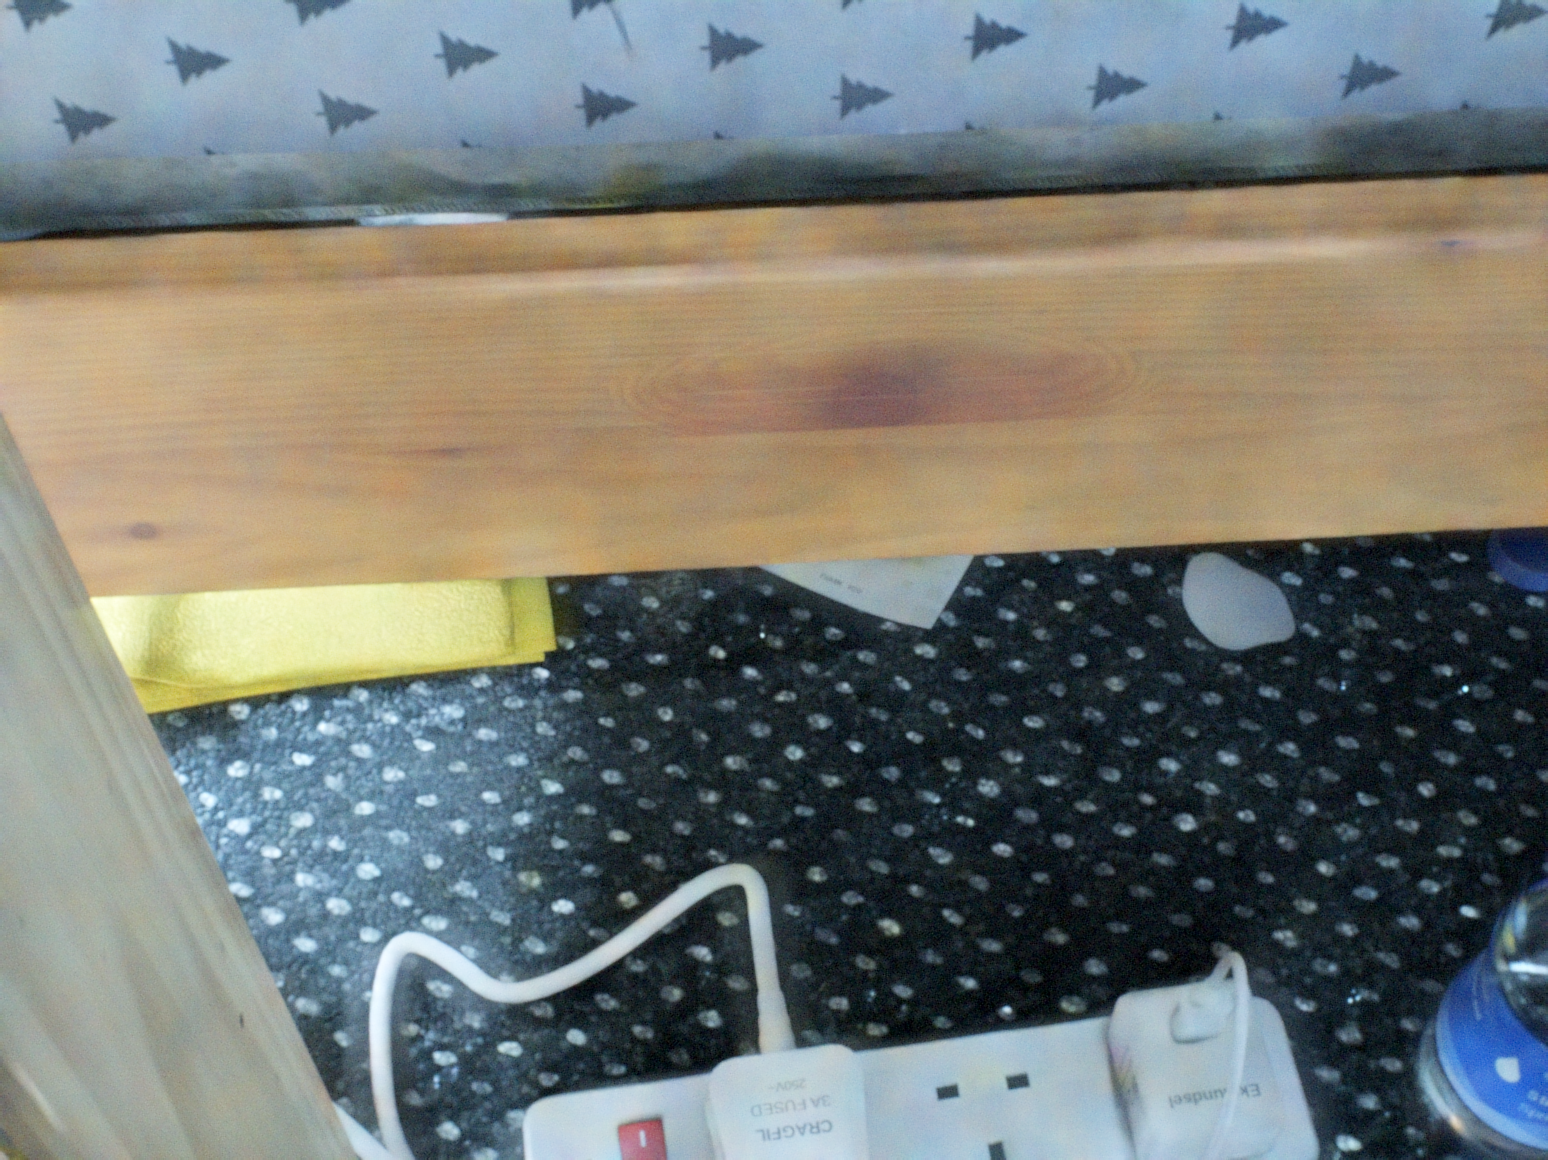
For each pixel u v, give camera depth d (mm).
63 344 492
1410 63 502
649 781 765
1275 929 733
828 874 745
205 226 563
